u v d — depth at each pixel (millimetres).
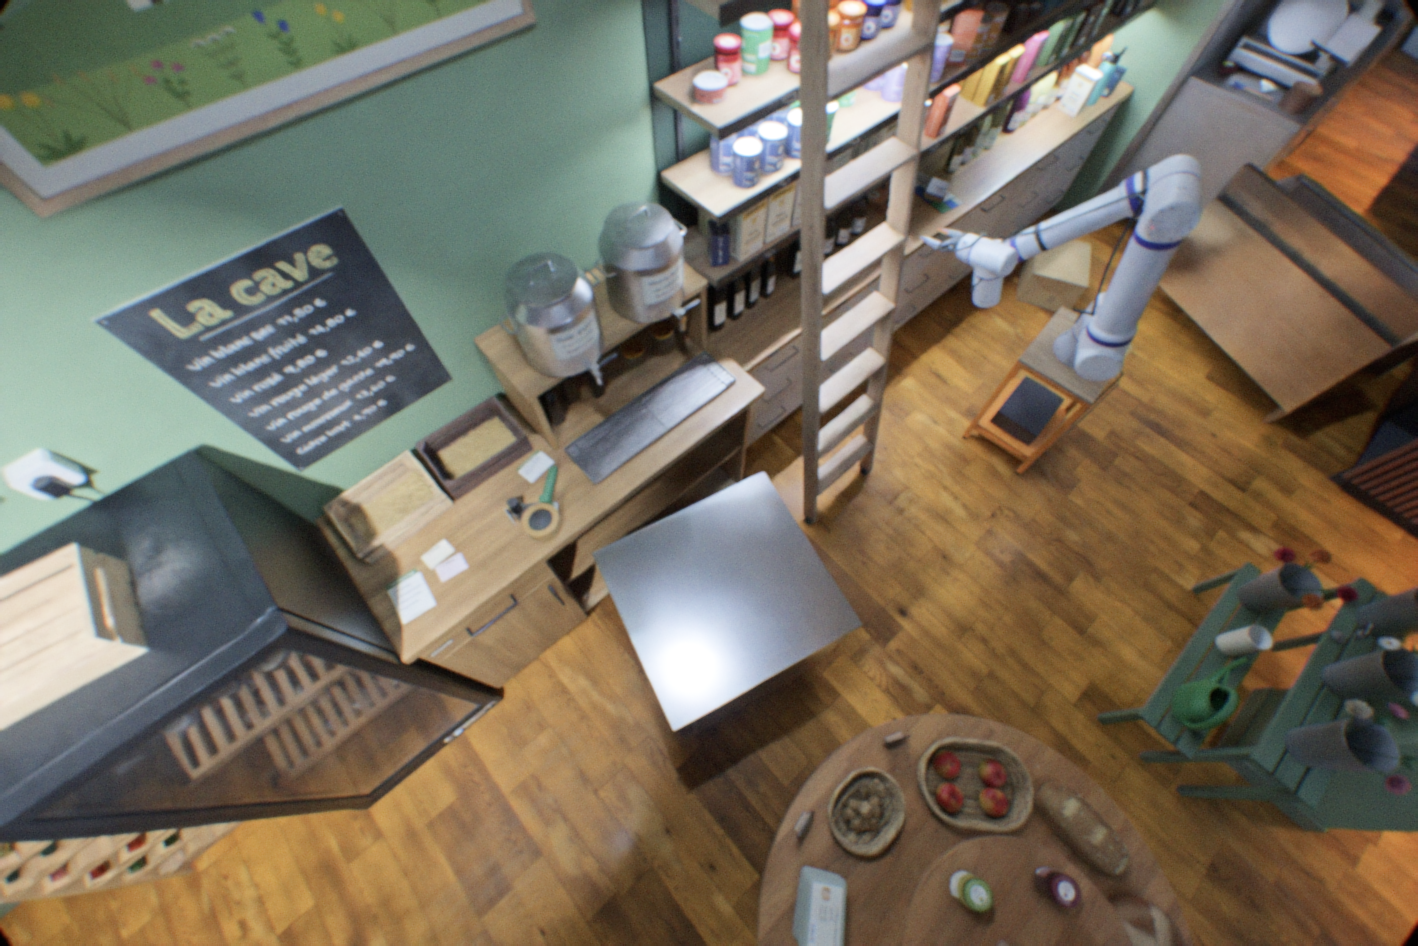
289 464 1577
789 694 2395
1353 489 2815
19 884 1517
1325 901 2059
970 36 1969
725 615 1749
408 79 1157
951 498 2826
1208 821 2181
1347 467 2921
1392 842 2143
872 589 2609
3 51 781
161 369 1205
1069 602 2582
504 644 2036
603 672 2432
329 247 1268
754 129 1704
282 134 1080
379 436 1734
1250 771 2198
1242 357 3010
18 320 1004
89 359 1113
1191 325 3371
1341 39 2788
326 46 1030
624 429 1938
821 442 2355
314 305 1331
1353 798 1917
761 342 2252
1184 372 3205
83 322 1068
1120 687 2410
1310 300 2663
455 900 2054
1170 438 2998
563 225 1669
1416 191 3980
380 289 1415
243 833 2146
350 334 1442
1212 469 2911
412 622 1633
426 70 1168
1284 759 1783
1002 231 3317
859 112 1916
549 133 1444
